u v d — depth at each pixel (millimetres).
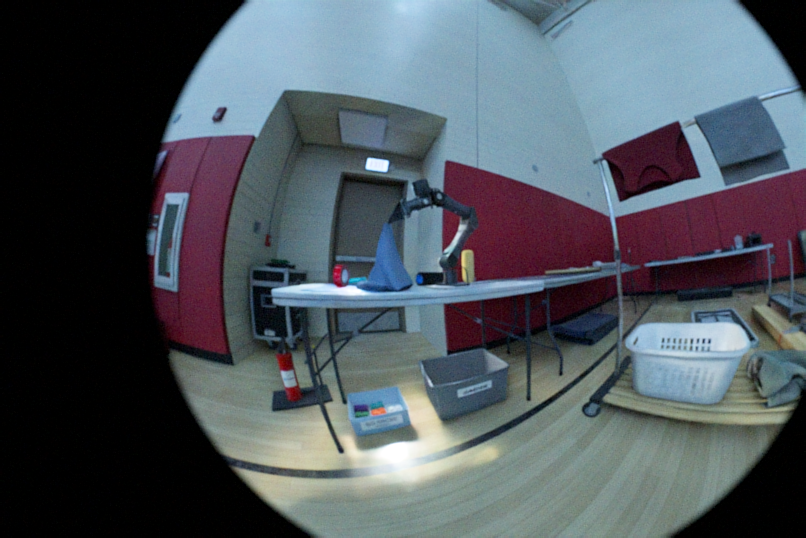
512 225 2118
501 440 575
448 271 870
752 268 1391
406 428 607
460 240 926
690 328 603
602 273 1499
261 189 986
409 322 2284
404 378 1109
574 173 3386
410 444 505
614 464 314
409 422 638
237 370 390
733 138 326
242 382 341
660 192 3127
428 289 766
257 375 492
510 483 333
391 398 793
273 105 770
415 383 1061
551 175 2873
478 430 647
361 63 1316
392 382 1026
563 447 482
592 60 4080
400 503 197
